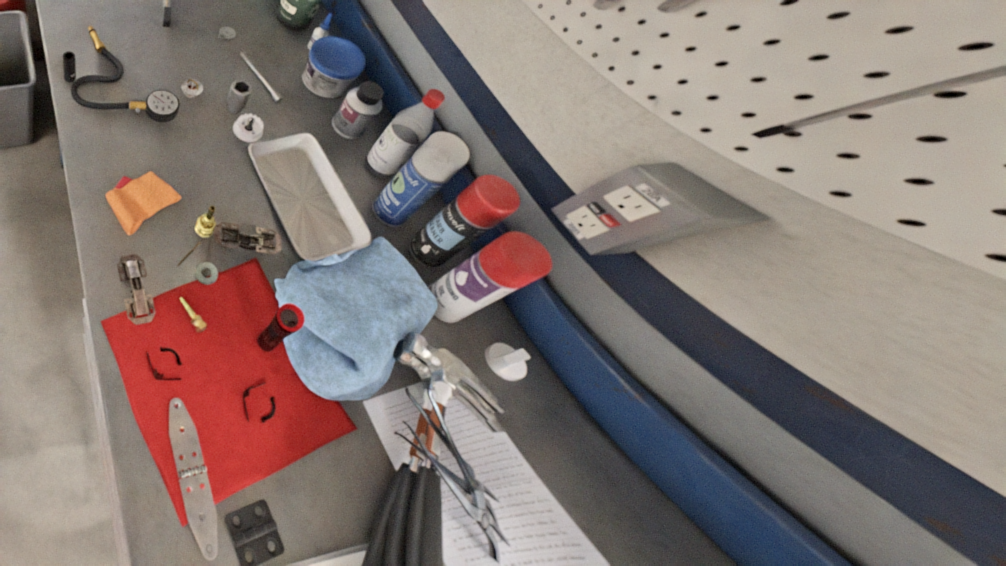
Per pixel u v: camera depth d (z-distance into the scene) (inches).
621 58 27.63
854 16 23.49
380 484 28.47
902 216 23.62
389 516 26.77
